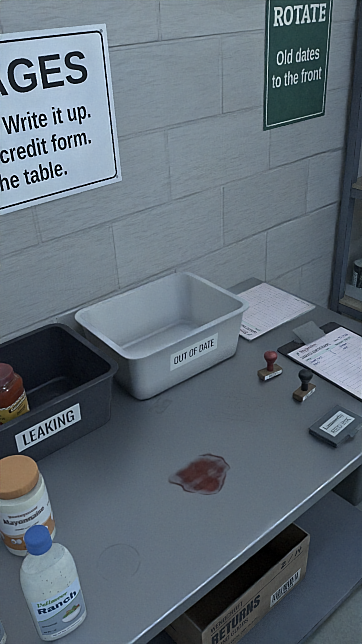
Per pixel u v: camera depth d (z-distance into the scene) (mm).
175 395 1357
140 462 1171
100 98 1286
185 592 911
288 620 1547
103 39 1234
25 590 780
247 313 1662
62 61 1193
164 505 1069
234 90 1544
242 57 1517
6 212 1244
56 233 1354
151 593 913
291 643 1491
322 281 2218
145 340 1568
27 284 1356
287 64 1632
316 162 1904
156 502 1077
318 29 1659
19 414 1202
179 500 1078
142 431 1253
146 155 1437
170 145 1475
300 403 1306
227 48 1472
